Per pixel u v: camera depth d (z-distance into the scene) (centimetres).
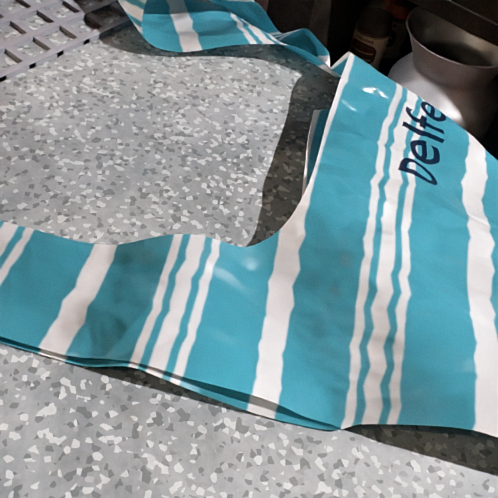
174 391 30.1
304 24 174.6
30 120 39.5
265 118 42.1
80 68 42.9
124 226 35.5
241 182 38.5
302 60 46.2
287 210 37.6
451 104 169.3
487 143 181.4
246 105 42.7
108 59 43.8
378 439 29.9
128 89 42.2
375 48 182.5
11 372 29.7
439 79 168.1
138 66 43.7
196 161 39.1
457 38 179.6
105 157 38.4
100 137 39.3
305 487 28.2
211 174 38.6
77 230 34.9
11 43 43.0
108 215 35.8
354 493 28.3
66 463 27.6
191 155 39.3
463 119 170.1
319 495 28.1
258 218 37.0
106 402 29.4
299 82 44.7
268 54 46.2
